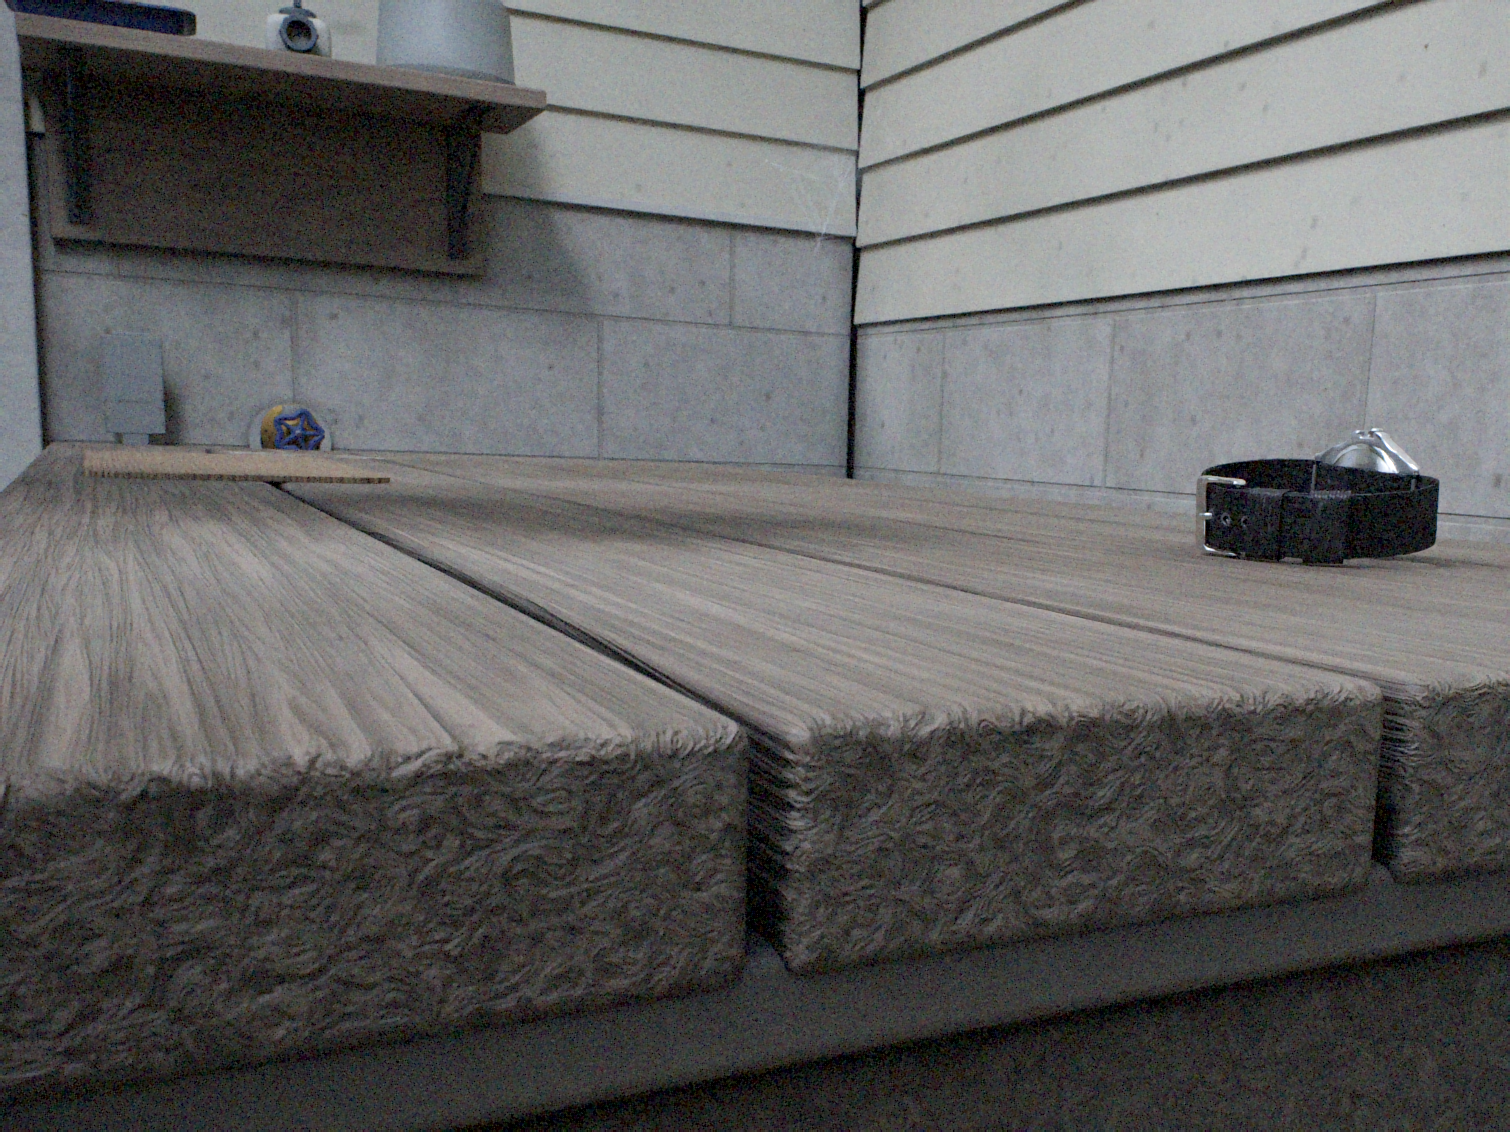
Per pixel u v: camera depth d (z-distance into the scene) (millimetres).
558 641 235
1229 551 463
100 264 1840
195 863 149
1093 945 208
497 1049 169
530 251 2078
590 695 189
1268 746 216
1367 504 436
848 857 185
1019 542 500
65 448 1012
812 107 2239
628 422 2180
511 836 164
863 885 186
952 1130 216
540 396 2115
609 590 308
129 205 1827
